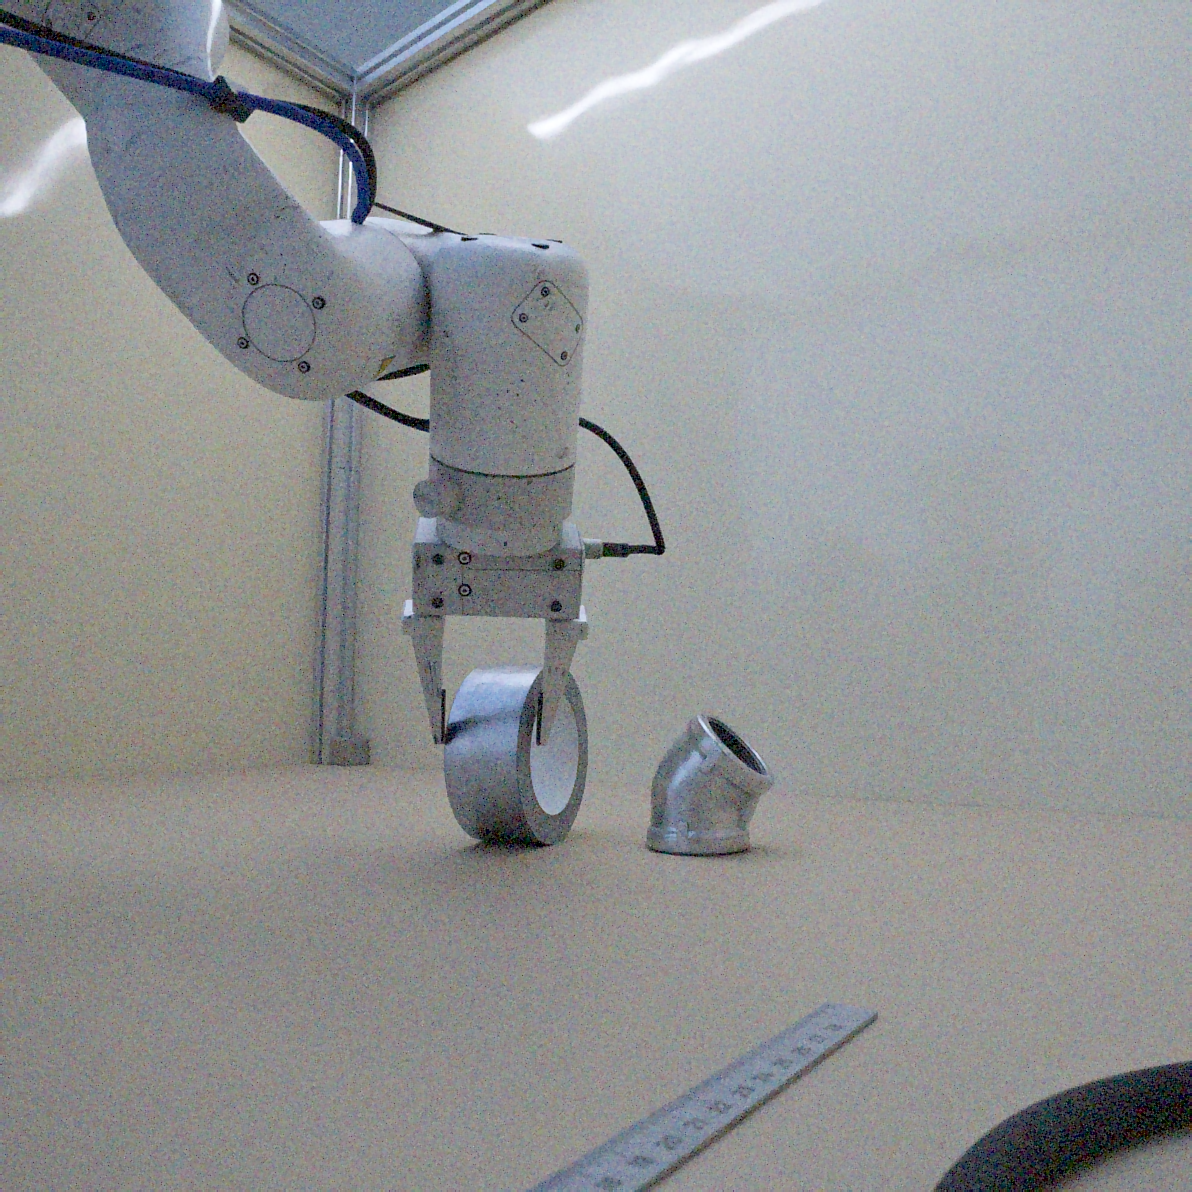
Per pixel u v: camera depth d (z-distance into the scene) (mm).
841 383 870
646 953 319
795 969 299
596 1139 182
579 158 1108
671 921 366
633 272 1040
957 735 775
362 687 1271
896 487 828
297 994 272
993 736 757
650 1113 194
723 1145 179
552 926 358
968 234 806
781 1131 185
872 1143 179
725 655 922
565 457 450
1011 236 783
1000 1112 192
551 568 478
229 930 346
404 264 415
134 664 1080
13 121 1004
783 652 883
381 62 1323
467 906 392
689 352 982
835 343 878
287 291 364
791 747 869
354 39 1759
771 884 440
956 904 393
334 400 1307
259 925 355
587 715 1023
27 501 997
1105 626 712
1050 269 760
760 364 927
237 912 376
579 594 486
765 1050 224
